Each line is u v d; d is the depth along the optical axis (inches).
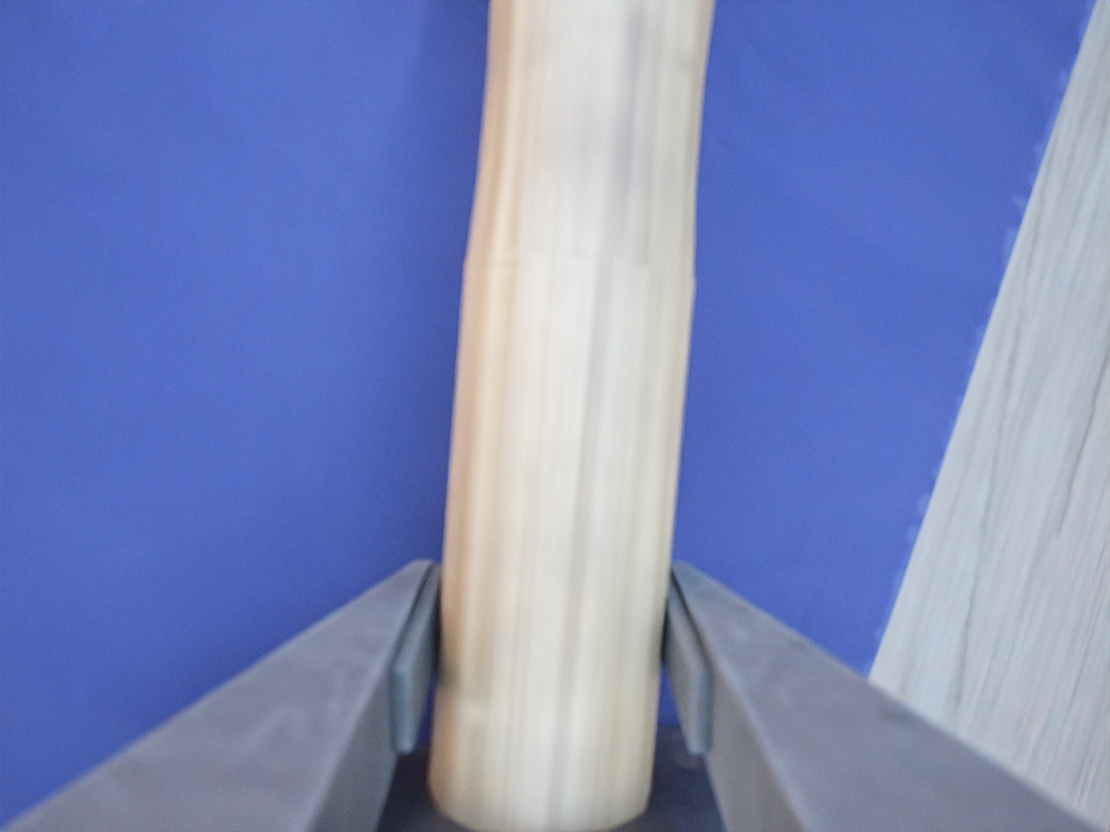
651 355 3.75
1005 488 6.11
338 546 4.58
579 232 3.62
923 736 2.68
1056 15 5.76
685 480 5.23
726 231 5.14
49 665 4.19
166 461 4.26
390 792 4.03
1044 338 6.08
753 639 3.48
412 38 4.43
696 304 5.12
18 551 4.10
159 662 4.35
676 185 3.79
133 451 4.21
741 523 5.39
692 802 4.16
